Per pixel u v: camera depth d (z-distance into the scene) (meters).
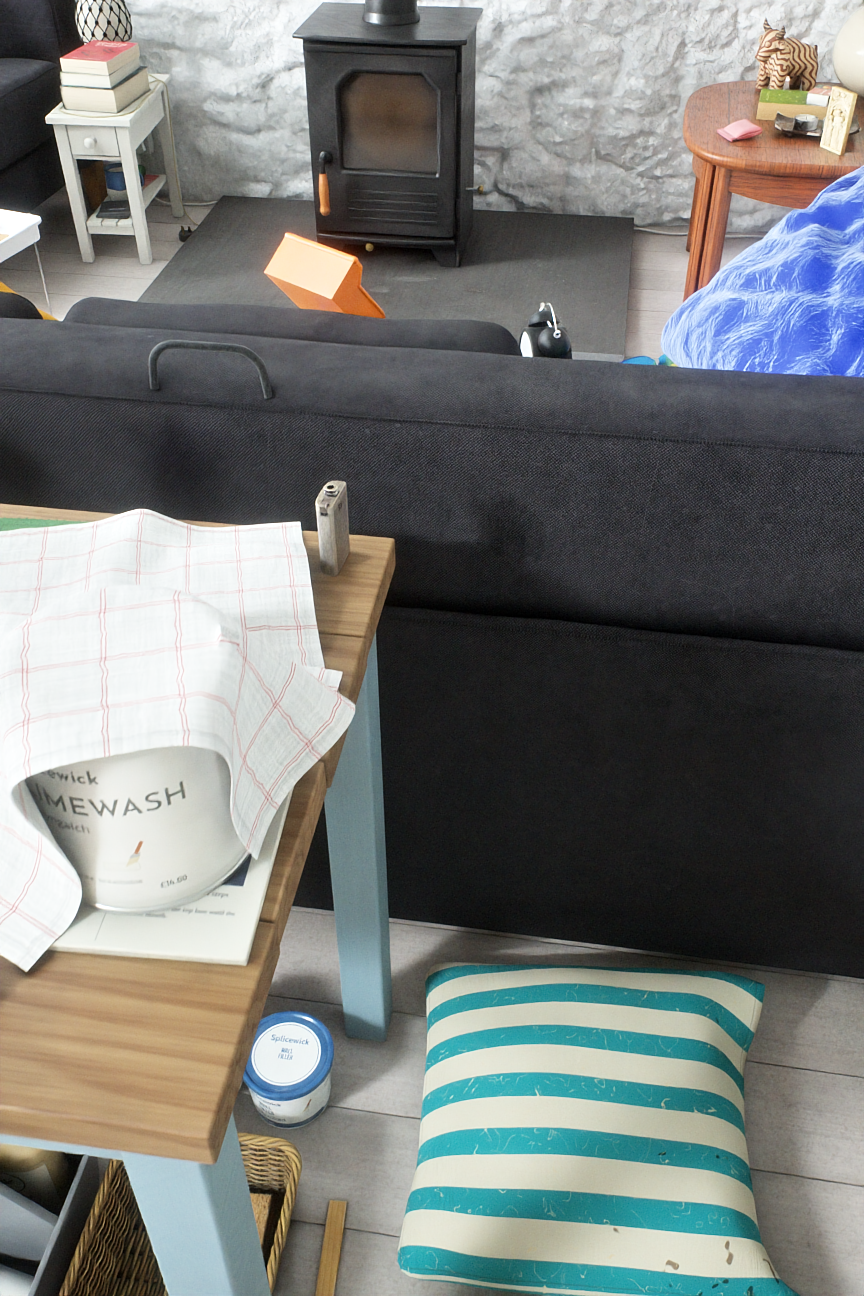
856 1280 1.337
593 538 1.223
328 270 1.882
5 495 1.307
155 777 0.706
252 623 0.988
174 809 0.729
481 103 3.588
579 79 3.523
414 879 1.581
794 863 1.448
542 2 3.398
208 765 0.731
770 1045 1.556
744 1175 1.336
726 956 1.583
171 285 3.324
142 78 3.419
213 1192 0.767
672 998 1.472
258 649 0.769
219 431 1.213
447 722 1.383
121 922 0.773
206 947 0.758
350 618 1.028
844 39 3.114
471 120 3.368
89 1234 1.282
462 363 1.221
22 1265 1.348
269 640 0.986
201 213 3.855
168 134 3.663
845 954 1.549
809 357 1.364
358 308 1.920
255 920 0.775
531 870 1.530
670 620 1.277
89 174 3.790
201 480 1.254
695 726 1.328
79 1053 0.710
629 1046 1.414
